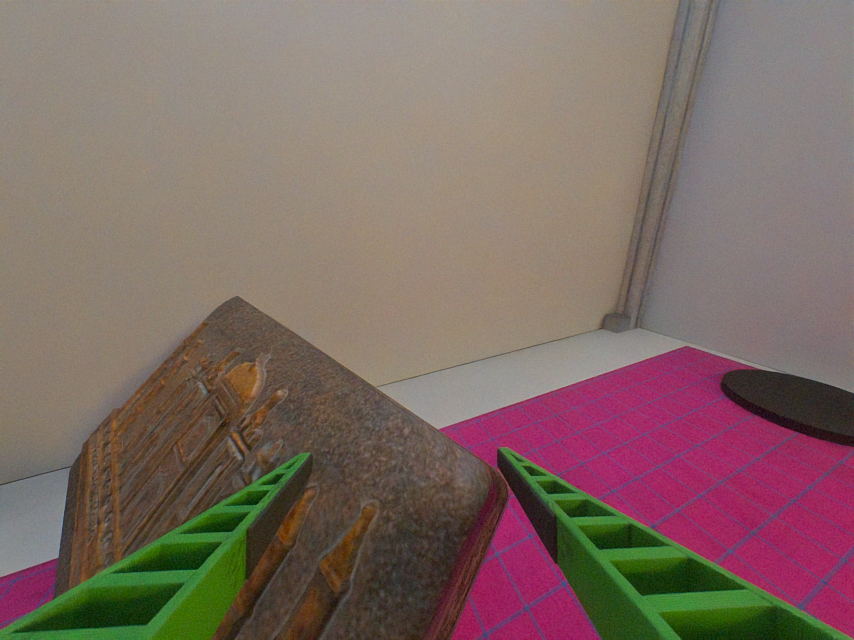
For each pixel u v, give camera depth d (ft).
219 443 0.470
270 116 1.023
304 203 1.148
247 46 0.944
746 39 1.390
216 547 0.205
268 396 0.488
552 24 1.296
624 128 1.632
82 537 0.488
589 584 0.193
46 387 1.024
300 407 0.446
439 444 0.345
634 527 0.220
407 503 0.301
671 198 1.779
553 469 0.981
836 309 1.277
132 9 0.830
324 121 1.087
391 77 1.125
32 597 0.715
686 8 1.484
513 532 0.794
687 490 0.881
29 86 0.804
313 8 0.976
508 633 0.603
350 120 1.118
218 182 1.026
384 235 1.308
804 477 0.900
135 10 0.833
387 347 1.498
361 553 0.287
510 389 1.452
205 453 0.459
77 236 0.934
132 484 0.511
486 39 1.212
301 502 0.332
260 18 0.935
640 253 1.900
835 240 1.249
